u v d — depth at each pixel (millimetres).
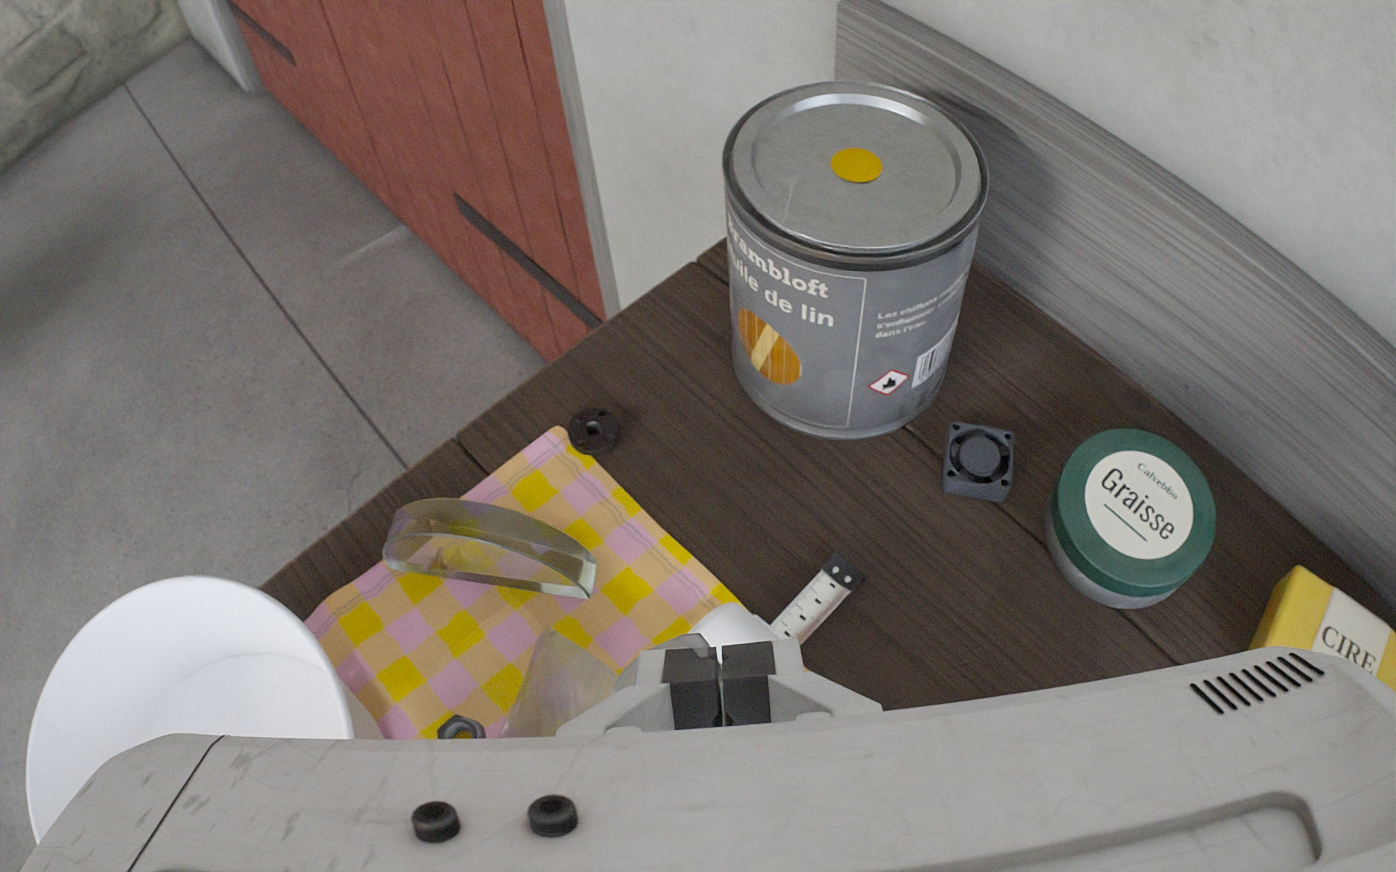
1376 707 98
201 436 1584
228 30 1938
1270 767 99
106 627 360
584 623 425
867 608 420
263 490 1515
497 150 1159
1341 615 363
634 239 916
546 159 1059
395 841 109
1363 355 331
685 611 425
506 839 109
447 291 1708
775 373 443
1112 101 392
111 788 119
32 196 2052
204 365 1671
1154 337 439
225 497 1513
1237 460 436
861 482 454
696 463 465
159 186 1981
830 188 380
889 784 113
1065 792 105
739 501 453
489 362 1615
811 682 160
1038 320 496
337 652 423
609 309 1115
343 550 453
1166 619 403
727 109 651
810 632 407
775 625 410
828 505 449
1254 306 372
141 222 1919
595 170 884
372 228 1815
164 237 1880
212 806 116
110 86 2259
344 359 1646
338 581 445
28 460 1592
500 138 1128
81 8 2025
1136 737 113
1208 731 110
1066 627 407
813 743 125
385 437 1552
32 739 325
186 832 109
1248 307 375
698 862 103
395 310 1695
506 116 1067
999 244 494
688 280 526
